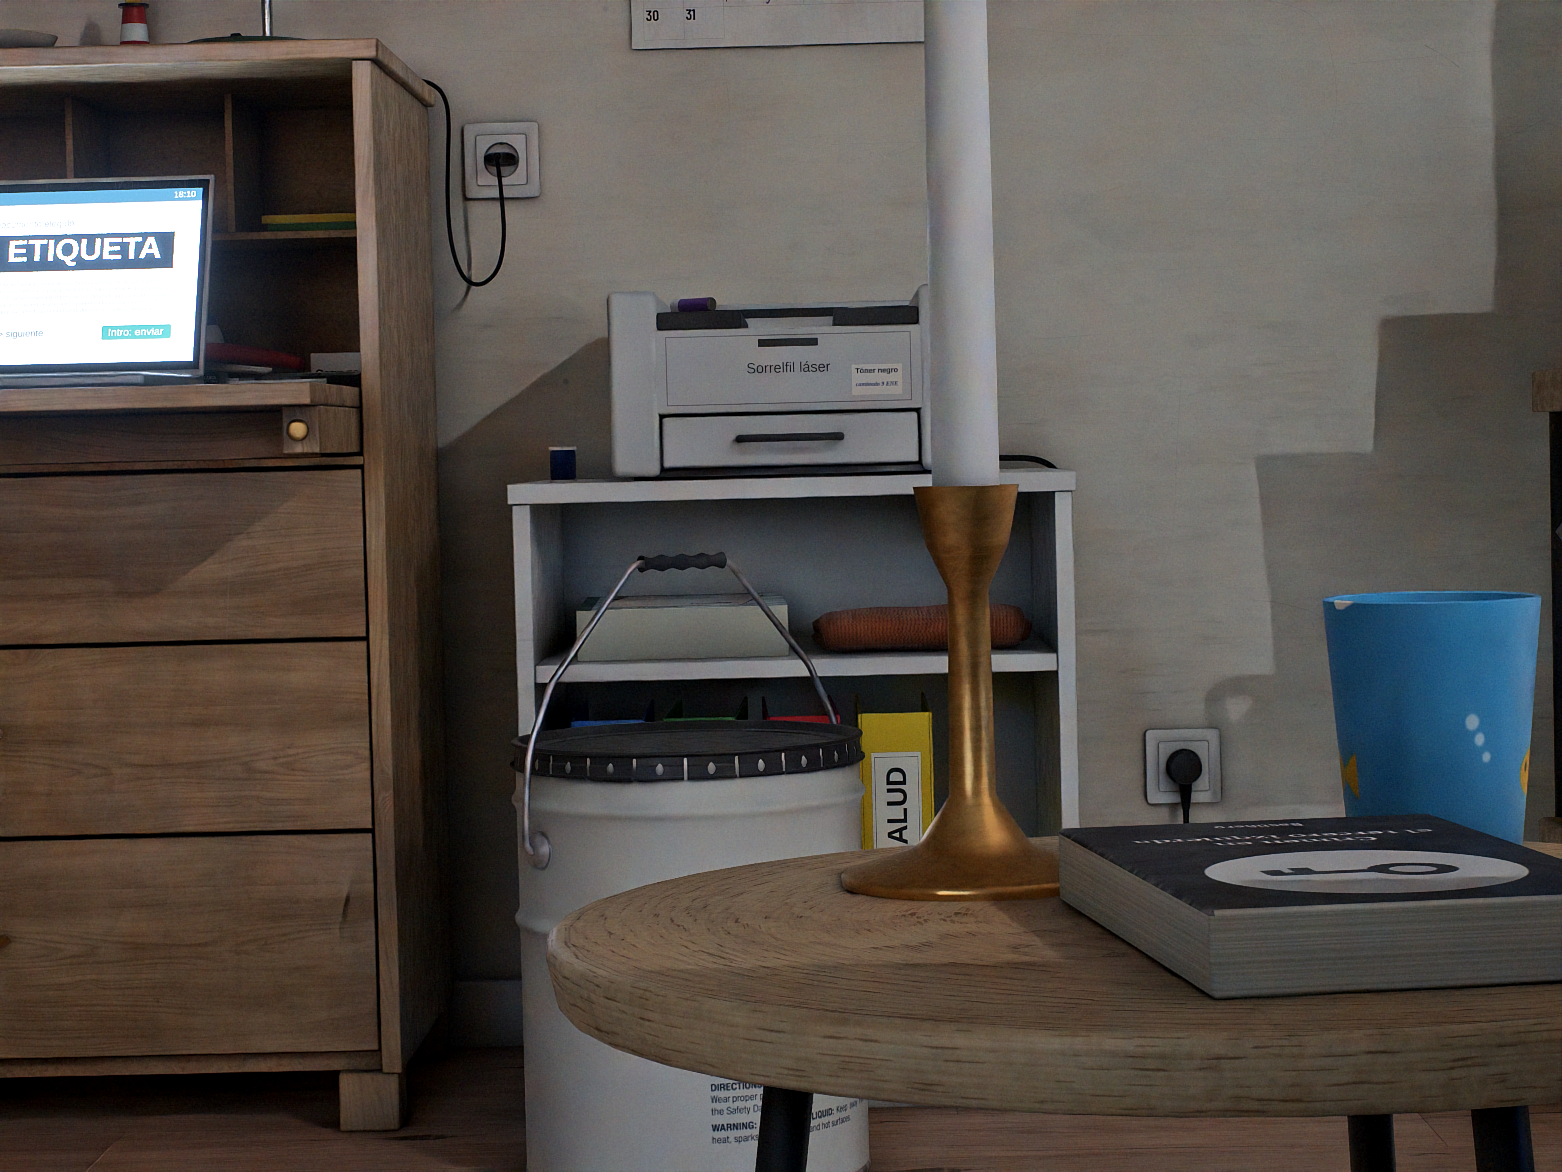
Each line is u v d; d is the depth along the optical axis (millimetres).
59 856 3161
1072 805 3195
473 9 3582
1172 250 3582
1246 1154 2980
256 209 3522
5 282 3226
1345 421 3588
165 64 3126
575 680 3200
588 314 3594
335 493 3142
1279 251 3581
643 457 3191
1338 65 3571
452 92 3586
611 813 2812
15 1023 3168
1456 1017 814
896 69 3578
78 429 3143
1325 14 3569
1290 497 3592
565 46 3582
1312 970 850
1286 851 962
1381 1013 822
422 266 3487
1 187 3255
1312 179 3577
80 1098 3381
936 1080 821
